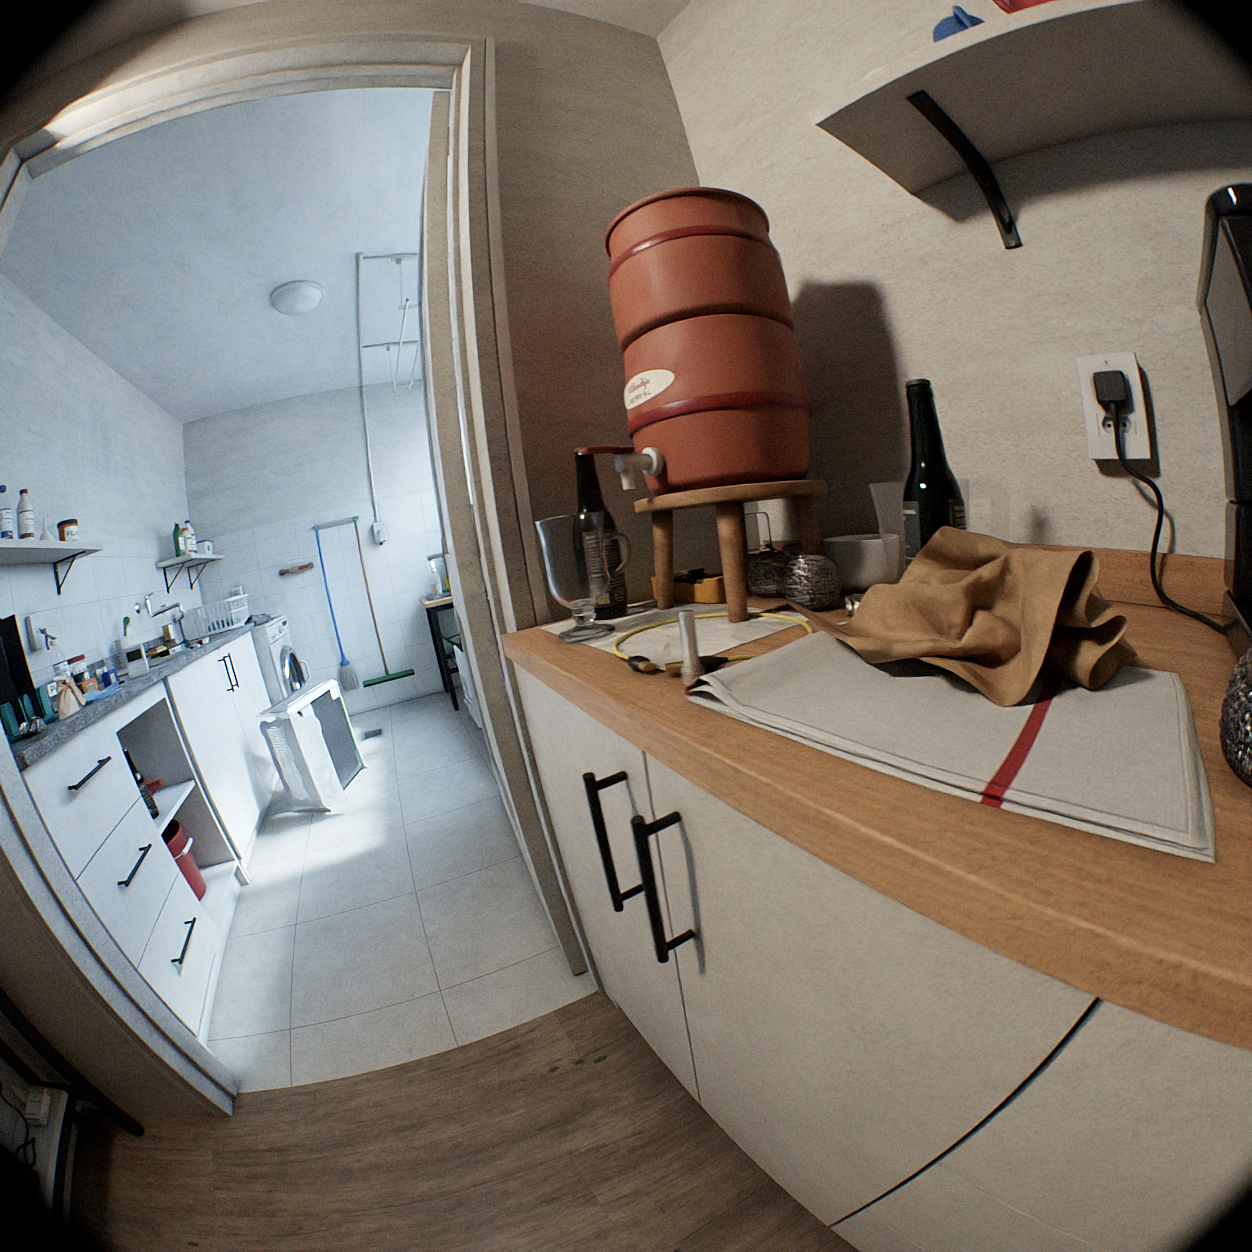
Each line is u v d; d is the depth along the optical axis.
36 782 0.349
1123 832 0.102
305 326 1.711
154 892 0.626
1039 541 0.439
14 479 0.542
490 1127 0.529
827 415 0.671
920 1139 0.146
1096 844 0.106
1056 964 0.086
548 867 0.867
